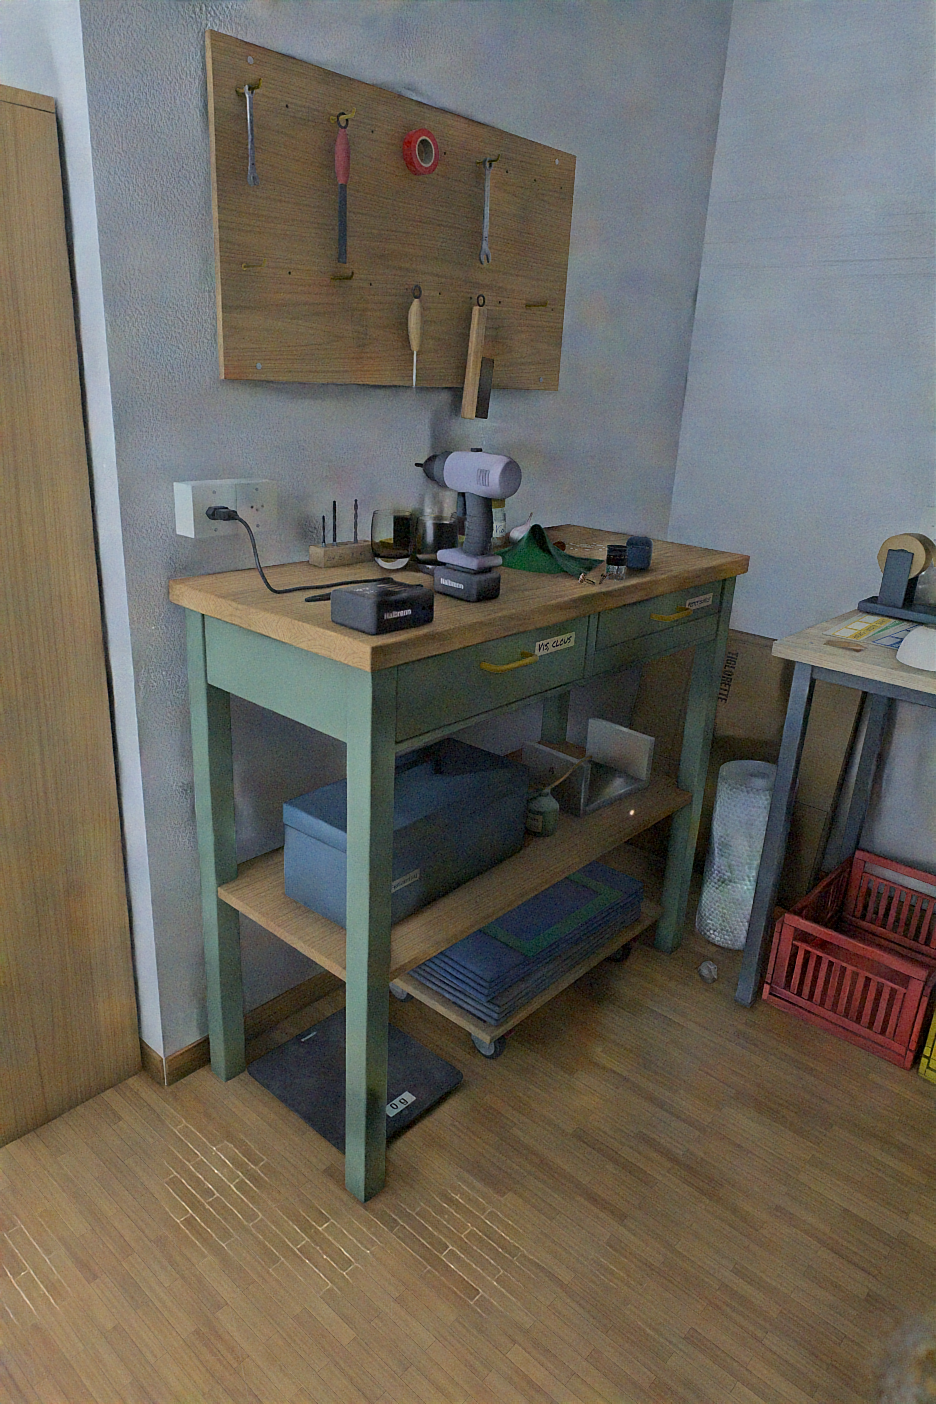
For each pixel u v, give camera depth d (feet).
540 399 6.225
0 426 3.920
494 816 5.147
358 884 4.060
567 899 6.124
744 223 6.958
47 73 3.796
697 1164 5.001
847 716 7.082
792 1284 4.359
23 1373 3.806
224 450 4.531
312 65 4.239
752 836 6.599
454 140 4.972
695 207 6.984
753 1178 4.932
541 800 5.613
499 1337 4.049
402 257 4.920
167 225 4.027
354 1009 4.306
